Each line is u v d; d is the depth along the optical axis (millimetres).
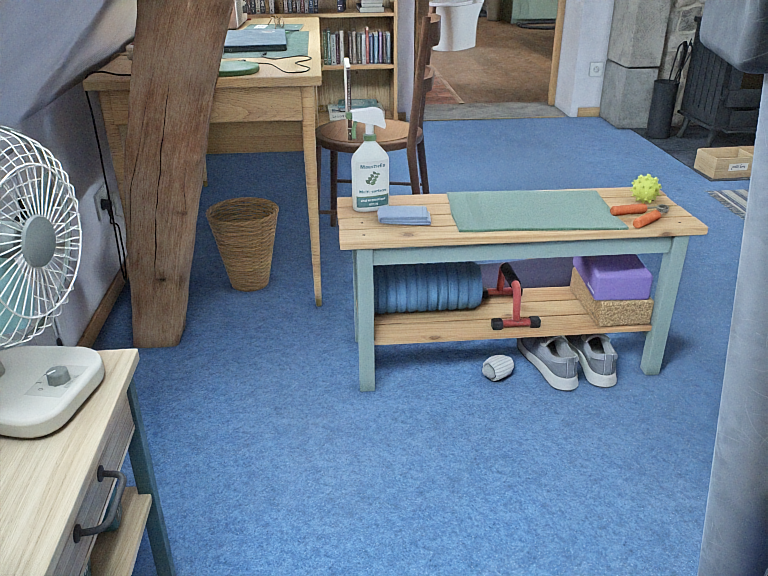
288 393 1862
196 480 1573
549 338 1922
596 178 3407
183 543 1413
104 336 2123
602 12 4186
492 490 1541
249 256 2283
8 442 847
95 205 2188
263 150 2927
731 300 2308
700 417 1765
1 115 1427
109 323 2191
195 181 1838
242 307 2279
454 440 1690
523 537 1423
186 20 1648
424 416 1773
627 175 3445
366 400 1833
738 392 424
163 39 1665
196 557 1382
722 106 3619
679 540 1415
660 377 1920
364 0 3799
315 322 2192
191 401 1832
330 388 1881
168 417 1774
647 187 1816
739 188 3272
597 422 1749
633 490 1540
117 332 2143
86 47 1785
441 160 3674
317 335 2123
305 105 1959
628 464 1613
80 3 1379
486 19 8959
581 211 1798
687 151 3783
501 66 6050
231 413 1787
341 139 2378
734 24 319
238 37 2370
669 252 1759
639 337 2105
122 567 997
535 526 1449
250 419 1765
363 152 1738
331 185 2786
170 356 2023
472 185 3324
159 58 1685
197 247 2702
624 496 1524
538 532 1435
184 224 1890
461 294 1886
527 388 1877
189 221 1898
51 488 778
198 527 1450
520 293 1832
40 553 698
